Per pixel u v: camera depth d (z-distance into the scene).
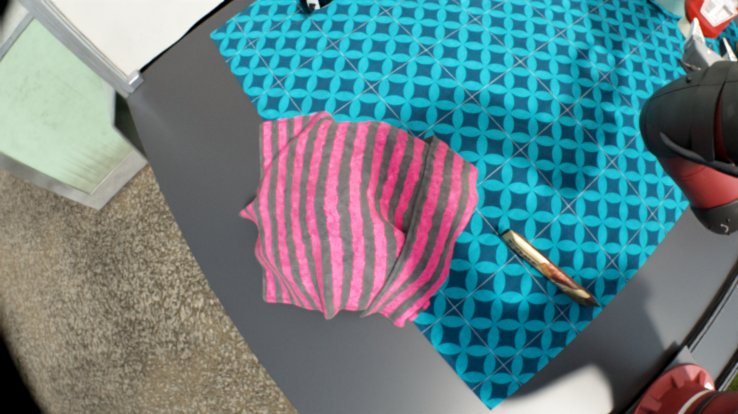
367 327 0.571
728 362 0.516
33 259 1.282
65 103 0.868
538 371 0.544
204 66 0.708
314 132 0.574
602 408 0.518
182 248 1.310
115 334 1.203
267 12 0.738
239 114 0.674
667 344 0.542
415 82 0.682
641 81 0.682
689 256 0.584
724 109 0.209
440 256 0.531
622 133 0.651
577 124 0.656
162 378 1.162
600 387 0.530
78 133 0.998
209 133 0.665
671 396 0.459
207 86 0.694
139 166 1.382
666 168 0.321
